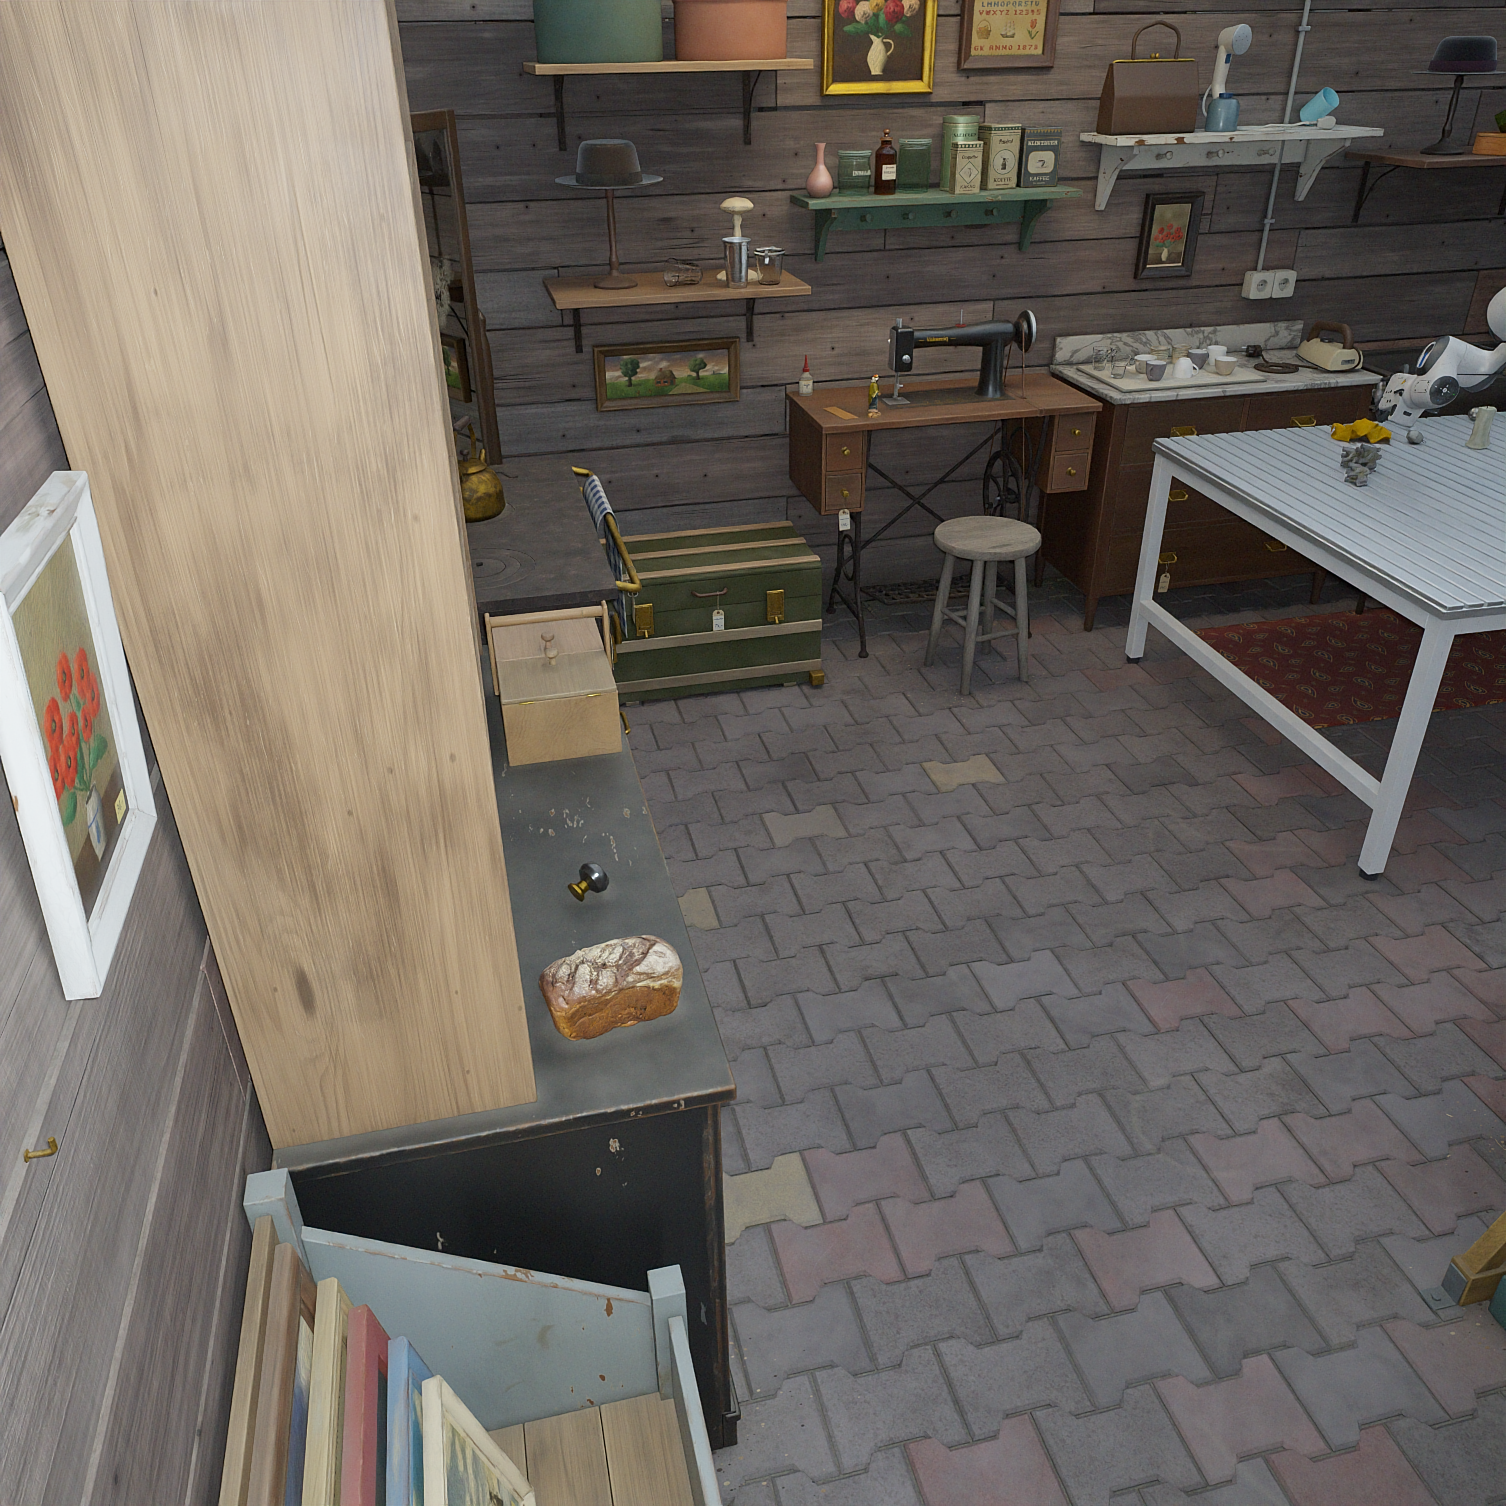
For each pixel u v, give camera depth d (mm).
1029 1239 2102
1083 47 3706
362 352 977
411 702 1132
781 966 2724
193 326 939
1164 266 4087
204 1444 1023
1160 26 3728
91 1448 788
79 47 840
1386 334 4420
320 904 1214
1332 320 4343
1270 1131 2300
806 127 3632
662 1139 1457
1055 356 4138
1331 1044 2493
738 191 3748
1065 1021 2561
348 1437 1163
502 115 3502
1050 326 4110
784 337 3921
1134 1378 1885
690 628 3709
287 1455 1093
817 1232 2120
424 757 1162
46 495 846
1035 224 3864
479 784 1190
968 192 3648
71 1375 772
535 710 2017
